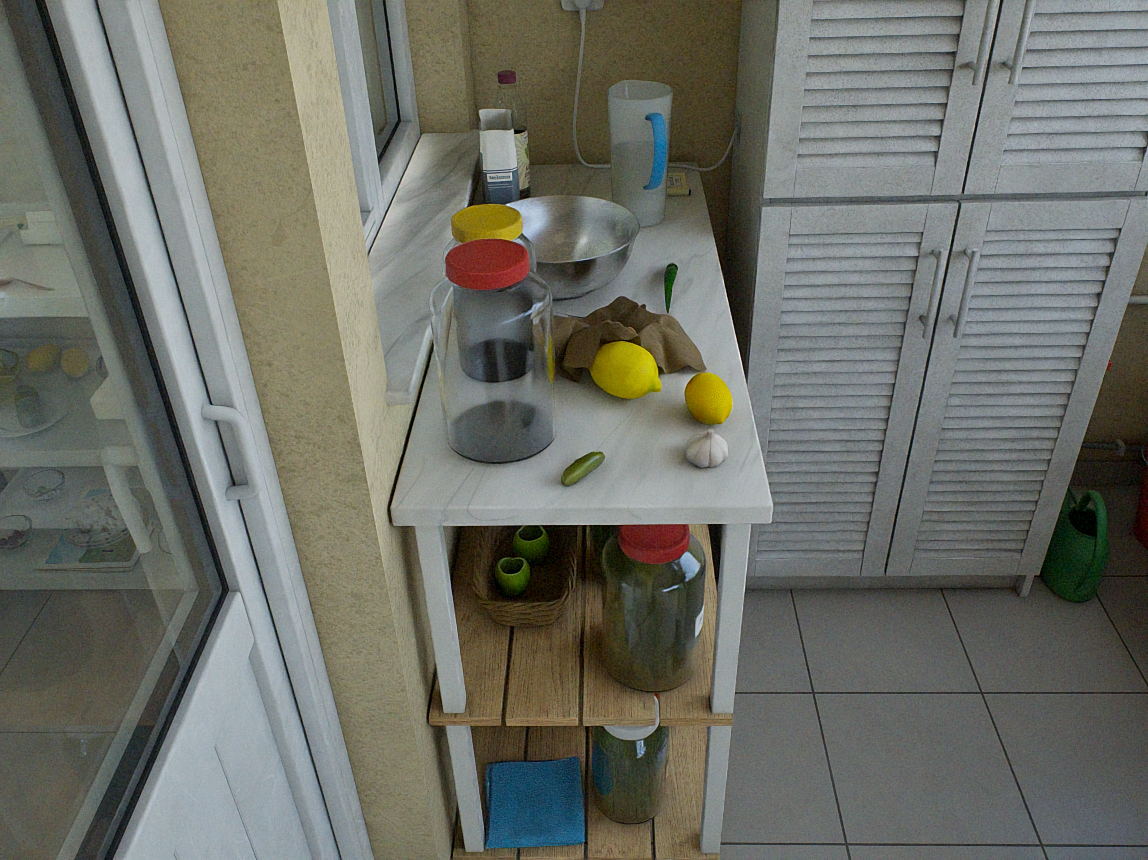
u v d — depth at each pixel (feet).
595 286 5.014
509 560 5.219
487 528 5.389
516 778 5.577
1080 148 5.309
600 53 6.382
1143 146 5.263
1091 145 5.267
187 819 3.072
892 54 5.056
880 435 6.379
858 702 6.504
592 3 6.169
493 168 5.548
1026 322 5.905
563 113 6.609
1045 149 5.316
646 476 3.935
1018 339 5.957
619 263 5.003
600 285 5.042
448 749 5.235
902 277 5.741
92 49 2.447
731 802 5.930
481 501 3.839
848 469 6.536
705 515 3.805
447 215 5.226
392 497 3.948
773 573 7.070
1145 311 7.337
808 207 5.496
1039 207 5.462
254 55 2.704
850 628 7.034
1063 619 7.042
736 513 3.795
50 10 2.337
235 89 2.758
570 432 4.197
